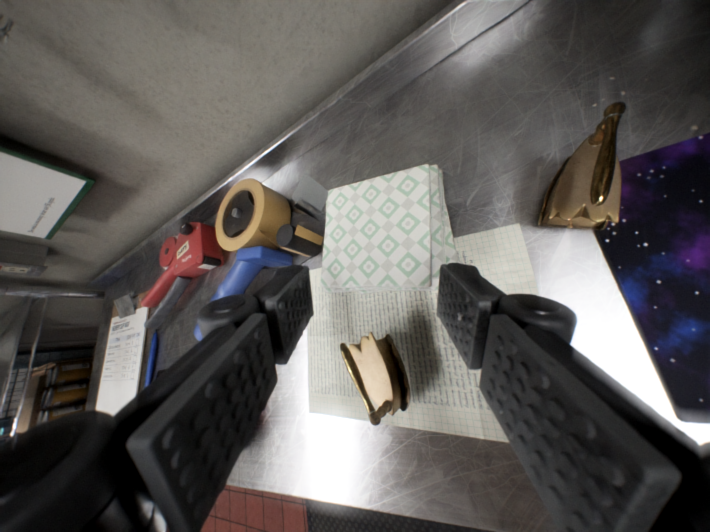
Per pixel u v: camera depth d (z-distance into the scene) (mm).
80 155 315
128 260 557
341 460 231
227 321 58
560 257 176
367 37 250
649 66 172
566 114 193
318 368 264
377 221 194
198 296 425
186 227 393
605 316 158
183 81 257
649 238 152
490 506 168
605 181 119
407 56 252
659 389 140
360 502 214
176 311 456
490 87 229
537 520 155
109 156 325
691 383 133
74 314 938
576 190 146
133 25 209
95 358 629
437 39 242
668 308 142
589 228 163
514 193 200
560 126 193
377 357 189
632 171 163
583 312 164
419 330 217
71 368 1023
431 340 210
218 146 342
